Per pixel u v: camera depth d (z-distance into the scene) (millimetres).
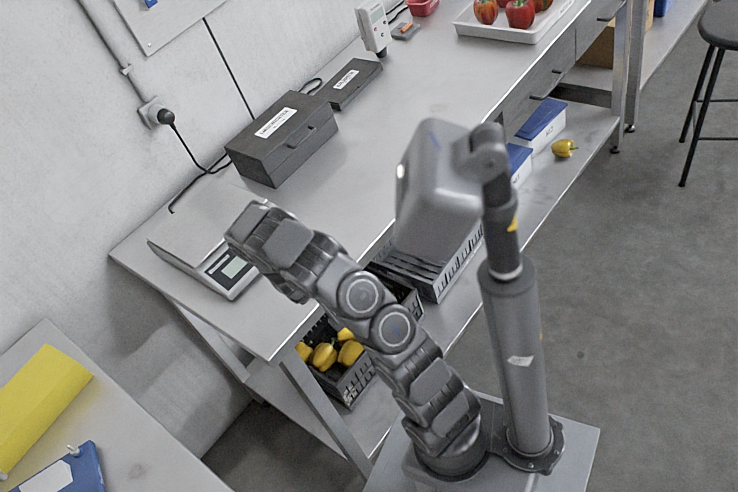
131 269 1409
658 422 1689
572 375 1856
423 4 1810
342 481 1826
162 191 1542
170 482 995
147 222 1517
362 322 638
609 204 2281
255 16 1578
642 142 2457
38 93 1233
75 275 1437
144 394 1729
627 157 2423
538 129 2214
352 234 1282
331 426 1430
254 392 1923
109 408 1139
